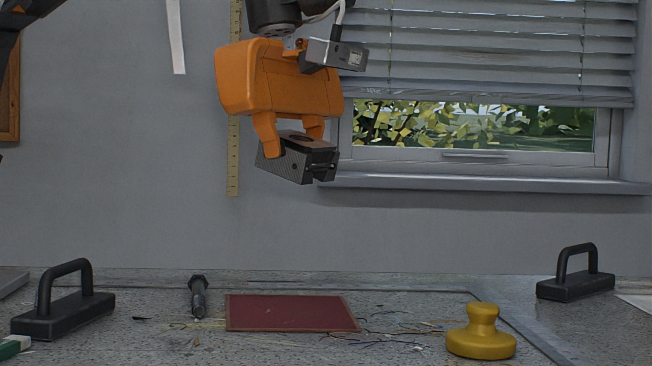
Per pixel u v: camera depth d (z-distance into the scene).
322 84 1.077
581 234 2.564
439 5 2.493
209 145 2.427
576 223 2.559
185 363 0.926
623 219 2.573
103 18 2.368
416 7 2.482
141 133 2.405
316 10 1.021
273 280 1.327
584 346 1.050
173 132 2.414
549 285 1.276
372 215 2.493
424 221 2.511
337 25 0.985
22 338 0.949
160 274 1.351
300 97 1.030
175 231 2.438
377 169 2.577
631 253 2.585
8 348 0.919
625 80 2.572
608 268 2.582
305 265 2.486
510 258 2.548
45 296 1.001
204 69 2.408
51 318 0.990
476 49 2.530
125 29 2.376
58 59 2.365
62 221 2.404
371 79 2.503
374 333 1.068
